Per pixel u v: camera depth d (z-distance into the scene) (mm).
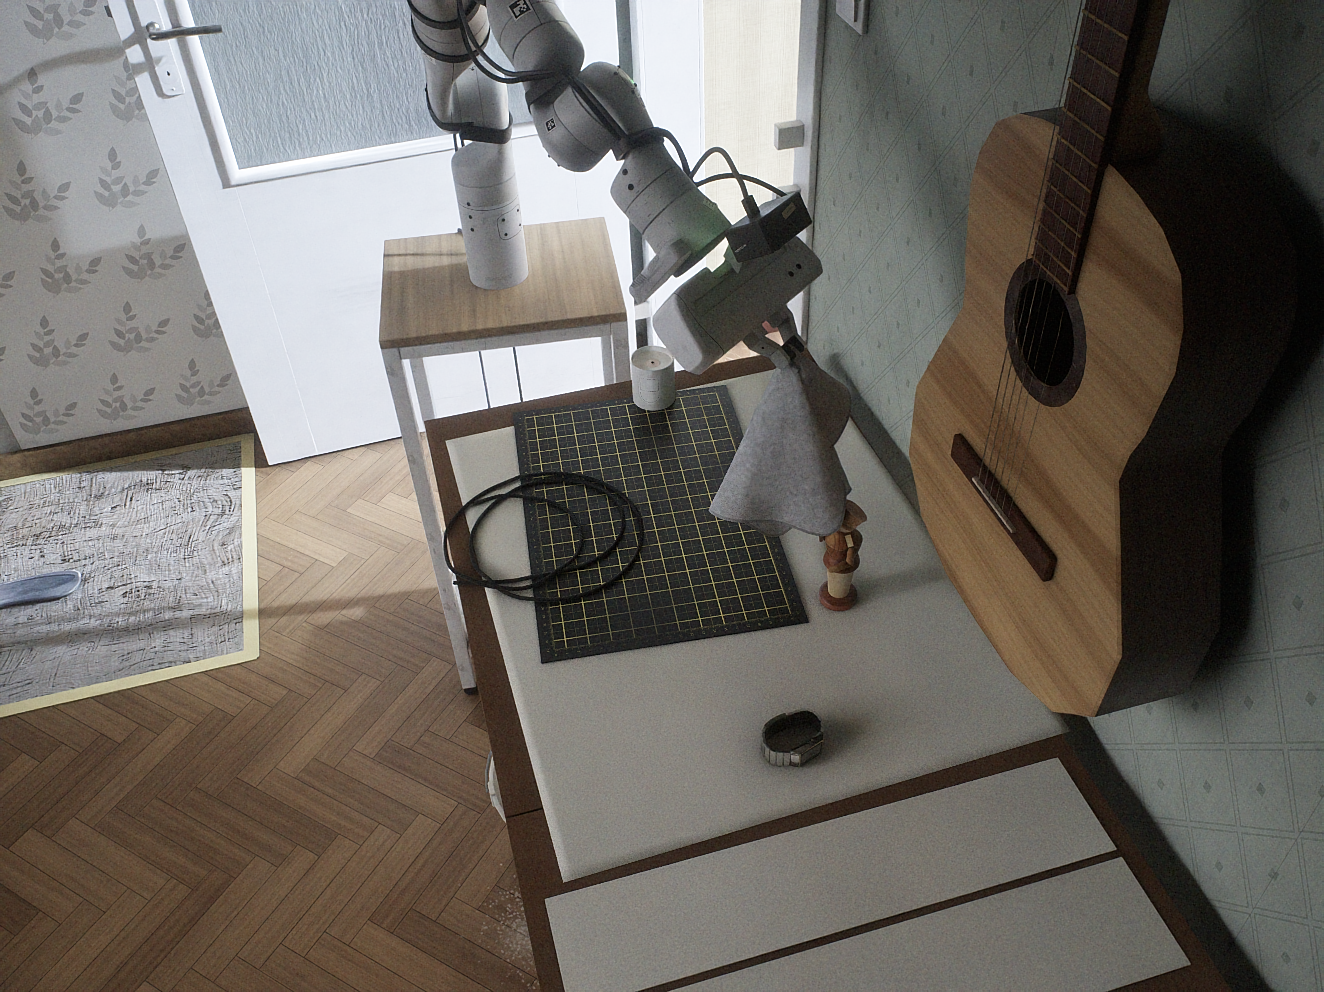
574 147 1096
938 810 1102
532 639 1283
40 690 2282
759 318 1095
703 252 1152
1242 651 924
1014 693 1203
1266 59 770
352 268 2504
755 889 1049
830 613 1295
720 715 1196
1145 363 765
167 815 2058
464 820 2028
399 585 2461
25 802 2089
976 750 1153
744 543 1380
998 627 1060
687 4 2381
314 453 2780
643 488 1460
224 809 2063
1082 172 780
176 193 2286
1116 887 1037
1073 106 775
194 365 2723
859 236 1506
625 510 1431
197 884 1955
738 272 1088
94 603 2453
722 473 1476
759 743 1168
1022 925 1014
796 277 1135
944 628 1273
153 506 2678
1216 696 970
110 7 2044
